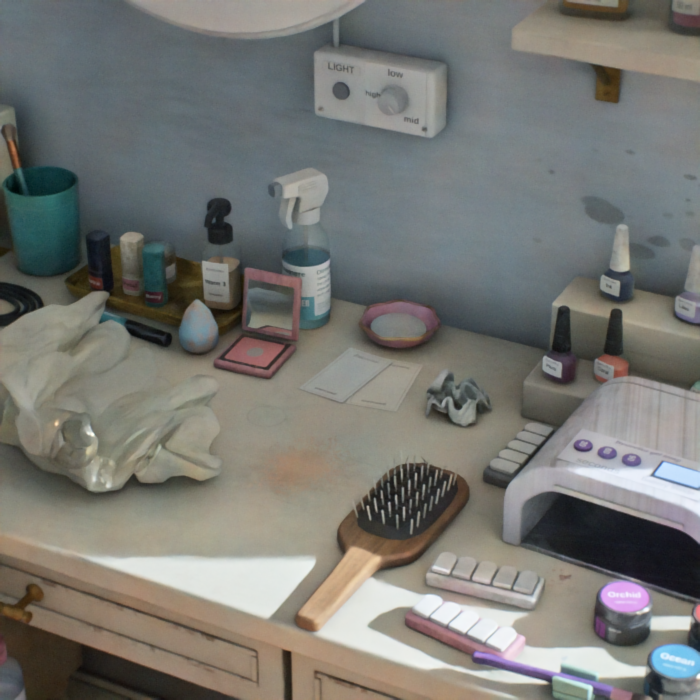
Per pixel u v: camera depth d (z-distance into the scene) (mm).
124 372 1585
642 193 1675
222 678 1486
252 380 1724
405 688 1372
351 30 1742
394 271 1849
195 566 1469
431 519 1498
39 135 1992
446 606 1394
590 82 1648
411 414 1669
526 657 1367
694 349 1620
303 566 1468
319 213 1768
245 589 1442
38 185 1932
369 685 1409
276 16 1629
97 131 1950
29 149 2008
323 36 1760
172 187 1936
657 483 1410
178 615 1476
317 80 1746
